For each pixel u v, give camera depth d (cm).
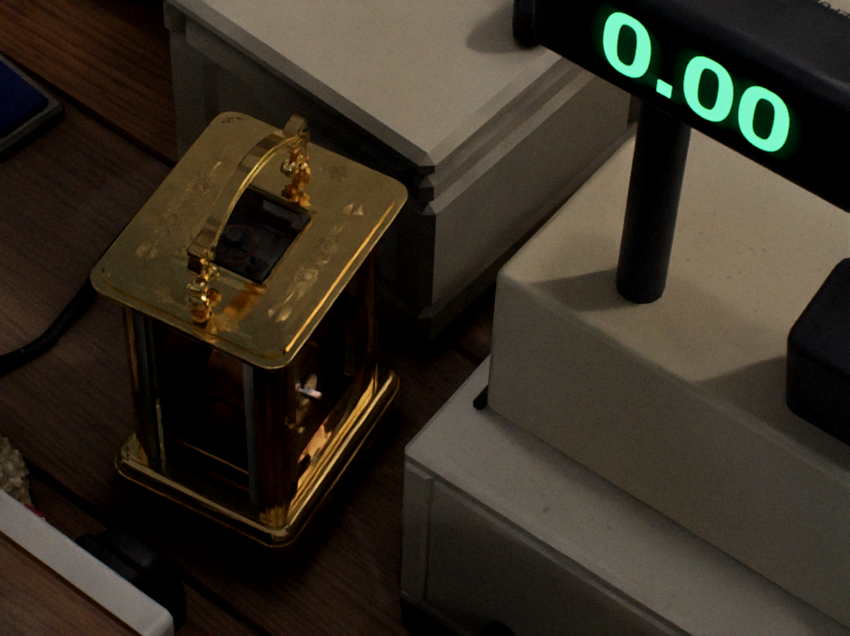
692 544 83.2
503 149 95.7
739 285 80.5
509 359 83.2
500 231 99.5
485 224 98.0
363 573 94.5
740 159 84.6
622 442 82.2
